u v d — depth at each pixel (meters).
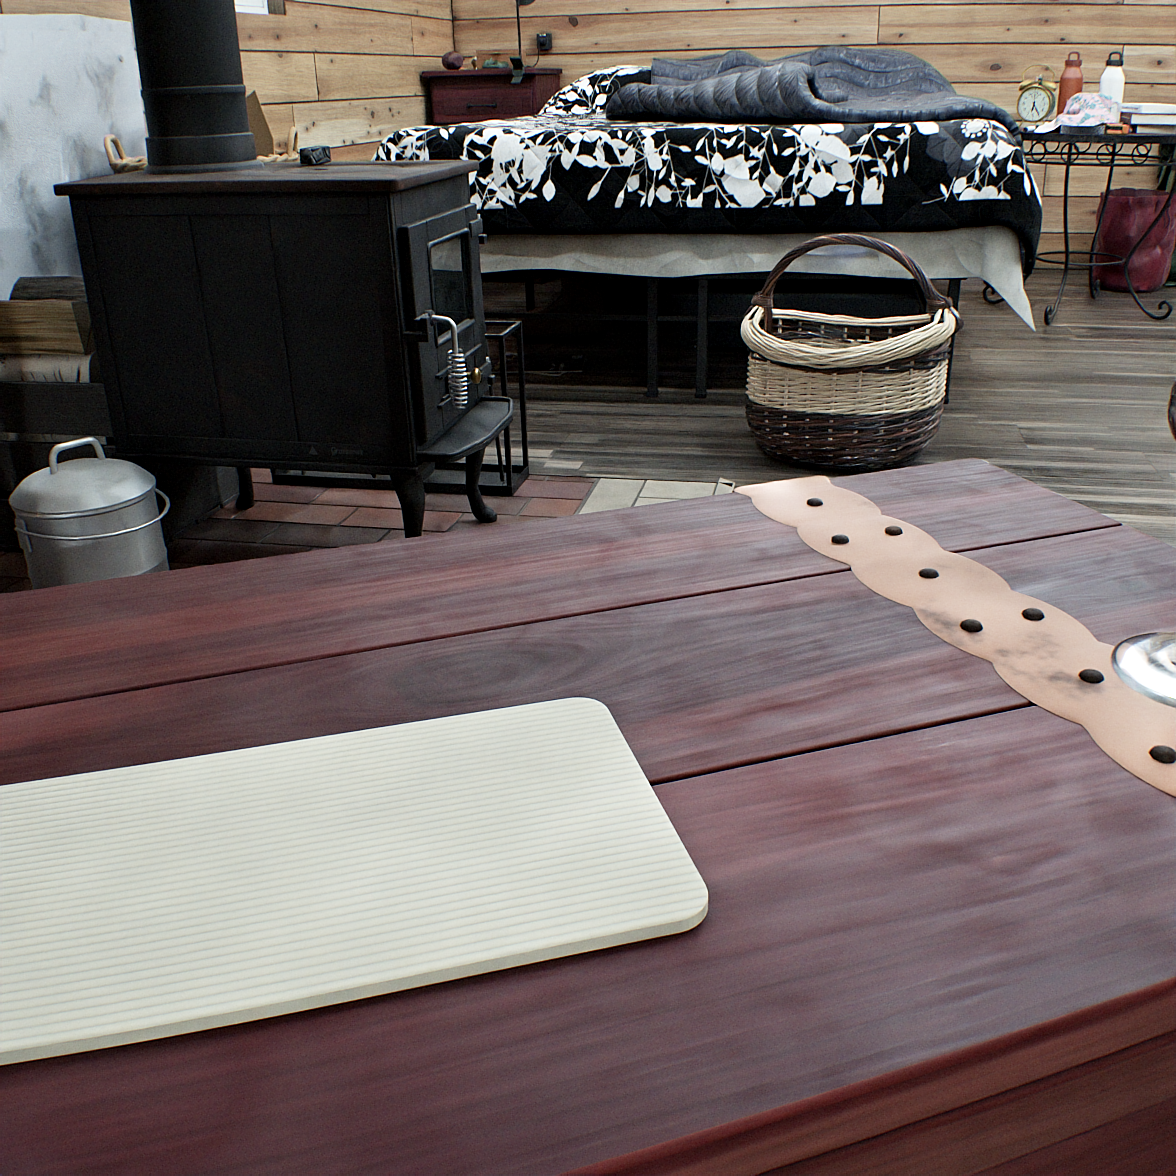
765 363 2.271
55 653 0.470
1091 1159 0.332
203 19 1.630
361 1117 0.254
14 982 0.288
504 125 3.163
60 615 0.504
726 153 2.552
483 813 0.351
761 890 0.322
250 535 2.013
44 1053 0.270
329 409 1.656
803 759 0.382
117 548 1.484
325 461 1.692
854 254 2.591
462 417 1.858
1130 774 0.370
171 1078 0.265
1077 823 0.347
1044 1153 0.322
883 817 0.352
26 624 0.496
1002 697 0.418
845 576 0.522
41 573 1.484
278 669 0.452
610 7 4.499
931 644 0.458
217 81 1.669
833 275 2.664
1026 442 2.439
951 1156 0.280
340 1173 0.241
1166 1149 0.345
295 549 1.947
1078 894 0.317
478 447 1.714
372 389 1.629
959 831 0.345
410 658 0.457
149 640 0.479
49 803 0.363
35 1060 0.270
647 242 2.671
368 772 0.374
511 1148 0.246
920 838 0.342
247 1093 0.261
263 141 2.510
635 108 3.209
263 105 3.194
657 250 2.668
